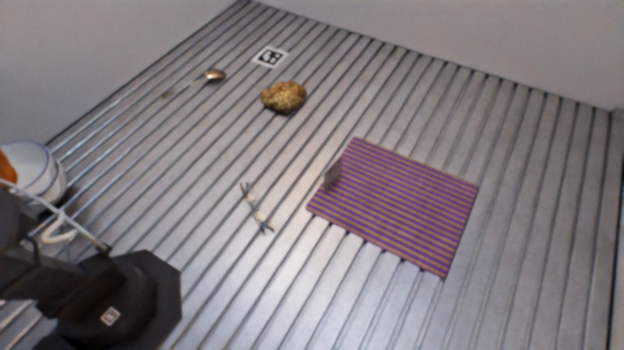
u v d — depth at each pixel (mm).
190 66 1017
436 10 933
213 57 1041
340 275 651
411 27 1002
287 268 660
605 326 596
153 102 940
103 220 724
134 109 915
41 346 535
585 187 761
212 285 643
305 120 893
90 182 780
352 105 929
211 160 813
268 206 740
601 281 641
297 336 591
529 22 843
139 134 863
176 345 595
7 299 312
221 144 842
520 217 719
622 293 606
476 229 704
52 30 762
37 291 356
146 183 777
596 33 791
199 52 1066
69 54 812
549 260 665
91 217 728
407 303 633
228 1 1189
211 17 1151
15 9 691
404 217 720
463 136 850
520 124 878
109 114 905
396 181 773
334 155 831
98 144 846
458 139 860
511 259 667
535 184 766
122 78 957
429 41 1005
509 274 650
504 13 856
